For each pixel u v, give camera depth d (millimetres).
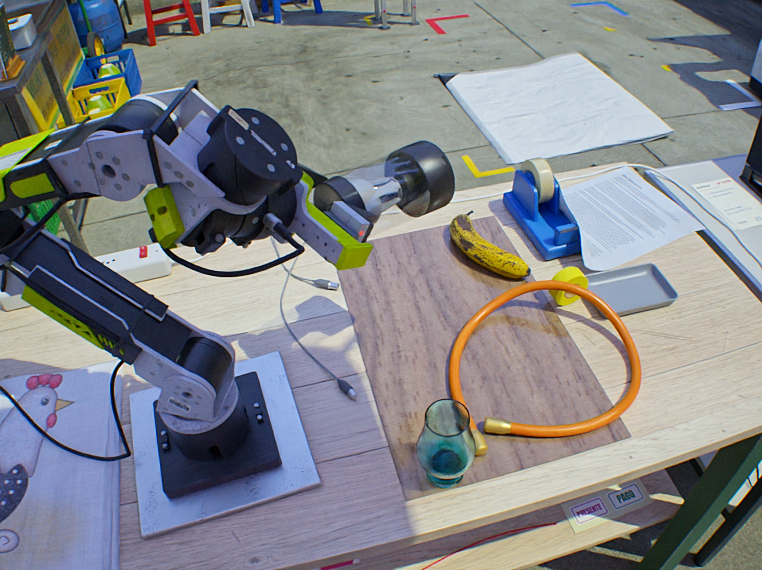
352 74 3276
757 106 2825
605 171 1110
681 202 1080
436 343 828
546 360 792
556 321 842
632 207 1026
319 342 848
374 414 754
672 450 680
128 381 817
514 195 1024
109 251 2264
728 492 916
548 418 727
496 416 735
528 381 770
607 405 733
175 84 3388
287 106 3040
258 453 694
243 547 635
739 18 3798
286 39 3768
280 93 3163
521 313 858
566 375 772
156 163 401
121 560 627
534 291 888
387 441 724
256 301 917
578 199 1051
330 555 624
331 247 495
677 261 919
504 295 845
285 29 3914
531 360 794
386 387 780
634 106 2738
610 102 2786
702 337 802
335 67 3365
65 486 689
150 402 776
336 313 890
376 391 776
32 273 546
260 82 3293
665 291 864
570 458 687
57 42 2847
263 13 4220
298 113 2972
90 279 586
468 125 2769
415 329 850
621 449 689
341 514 658
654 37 3512
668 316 836
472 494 665
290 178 421
